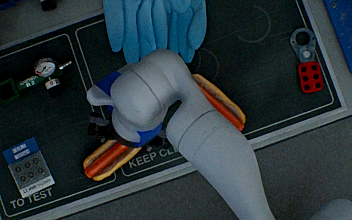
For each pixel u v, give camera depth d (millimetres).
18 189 1337
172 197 2227
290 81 1348
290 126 1340
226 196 917
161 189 2230
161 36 1342
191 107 954
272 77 1349
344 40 1343
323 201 2220
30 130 1346
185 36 1348
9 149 1342
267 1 1361
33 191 1335
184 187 2229
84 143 1343
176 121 952
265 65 1351
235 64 1352
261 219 877
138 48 1348
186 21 1350
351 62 1340
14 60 1358
